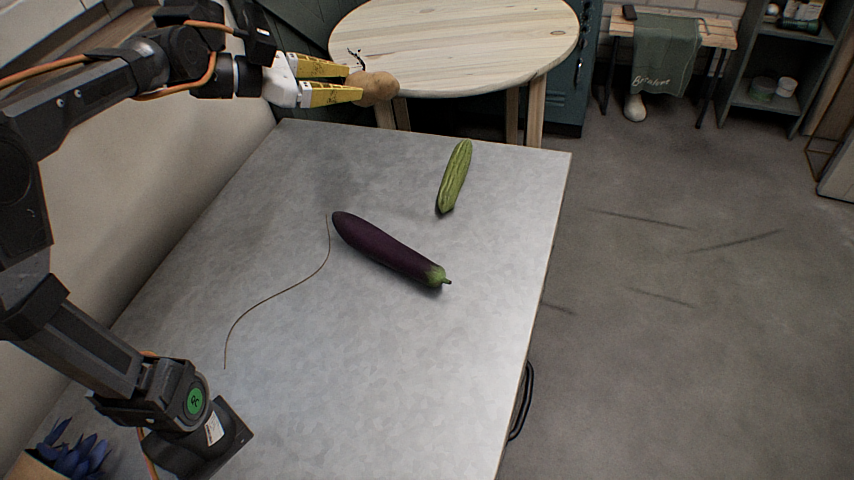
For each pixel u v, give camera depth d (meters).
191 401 0.448
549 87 1.960
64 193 0.589
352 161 0.867
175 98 0.737
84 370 0.346
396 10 1.533
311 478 0.512
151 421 0.432
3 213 0.257
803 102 1.884
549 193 0.760
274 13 1.270
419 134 0.898
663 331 1.488
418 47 1.339
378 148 0.883
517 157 0.825
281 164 0.885
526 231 0.713
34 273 0.290
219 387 0.597
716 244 1.686
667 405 1.333
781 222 1.718
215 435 0.507
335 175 0.846
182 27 0.462
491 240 0.709
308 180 0.845
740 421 1.272
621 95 2.352
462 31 1.379
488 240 0.709
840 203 1.746
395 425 0.543
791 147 1.987
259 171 0.880
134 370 0.394
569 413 1.356
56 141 0.317
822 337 1.397
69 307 0.328
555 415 1.357
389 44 1.371
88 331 0.345
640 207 1.844
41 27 0.537
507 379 0.565
